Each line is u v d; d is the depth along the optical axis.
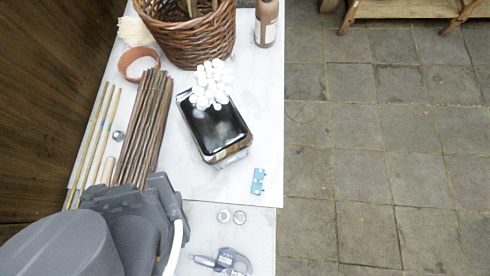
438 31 1.784
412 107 1.589
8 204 0.477
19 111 0.490
